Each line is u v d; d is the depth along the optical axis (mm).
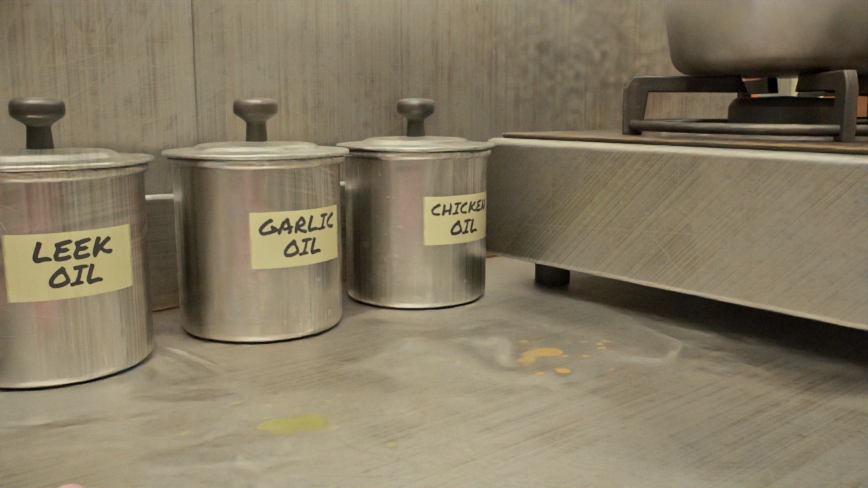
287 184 467
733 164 469
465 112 751
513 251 619
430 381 414
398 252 550
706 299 589
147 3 553
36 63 514
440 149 533
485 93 763
